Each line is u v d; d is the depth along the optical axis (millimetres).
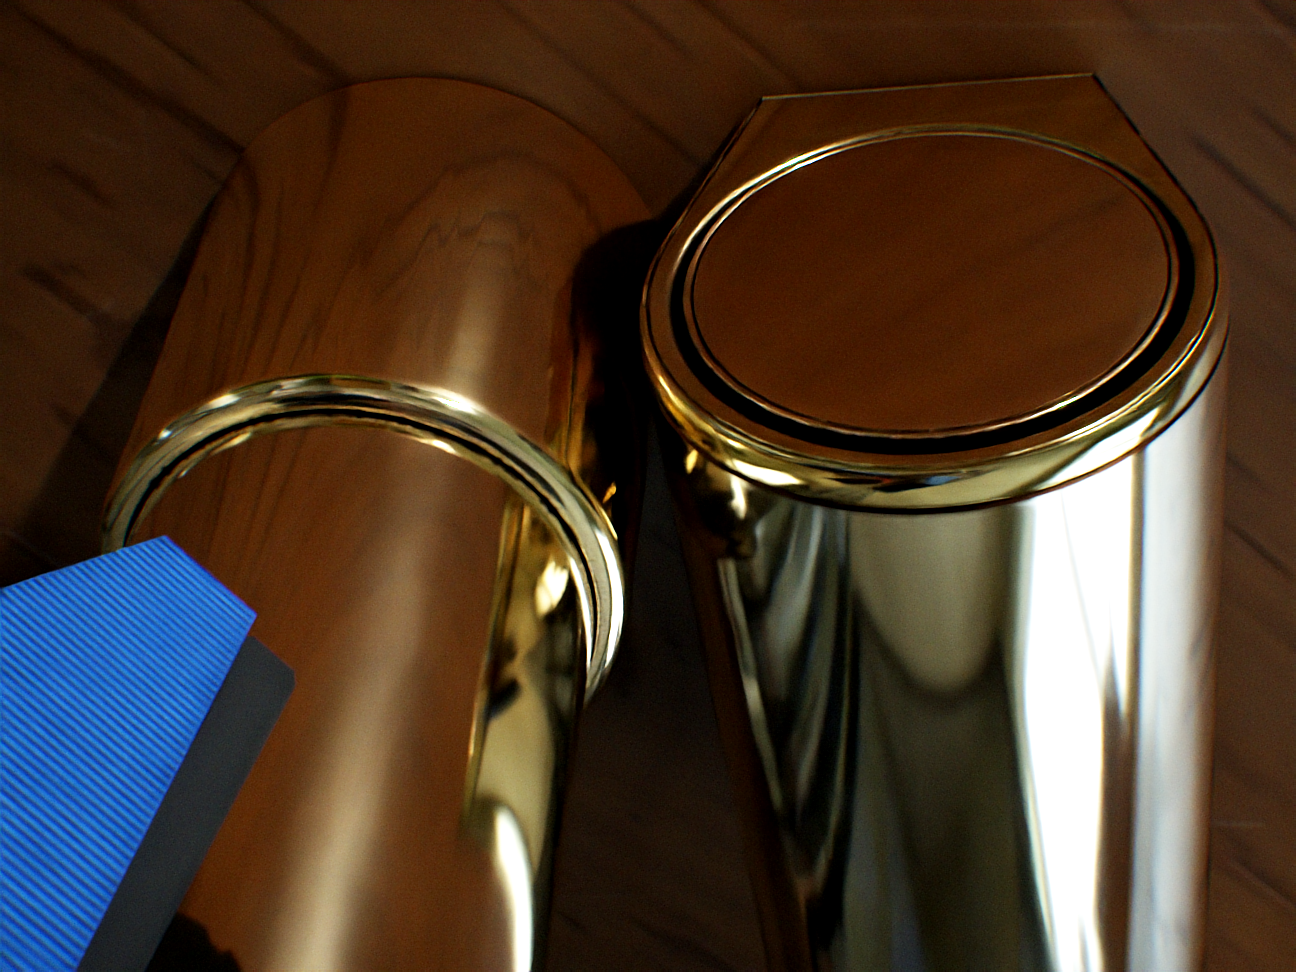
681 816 132
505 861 83
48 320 117
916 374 93
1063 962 108
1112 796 103
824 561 94
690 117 109
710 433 94
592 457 97
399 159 104
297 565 87
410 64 109
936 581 94
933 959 108
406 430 93
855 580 94
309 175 104
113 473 122
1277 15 105
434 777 82
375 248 99
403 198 101
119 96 110
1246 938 134
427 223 100
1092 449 91
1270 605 122
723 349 96
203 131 111
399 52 108
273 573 87
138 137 112
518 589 91
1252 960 135
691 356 99
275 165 106
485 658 87
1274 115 107
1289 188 109
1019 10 105
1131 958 110
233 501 90
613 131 110
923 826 102
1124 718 101
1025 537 92
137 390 119
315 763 80
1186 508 97
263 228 102
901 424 92
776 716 102
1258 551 120
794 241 100
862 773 101
